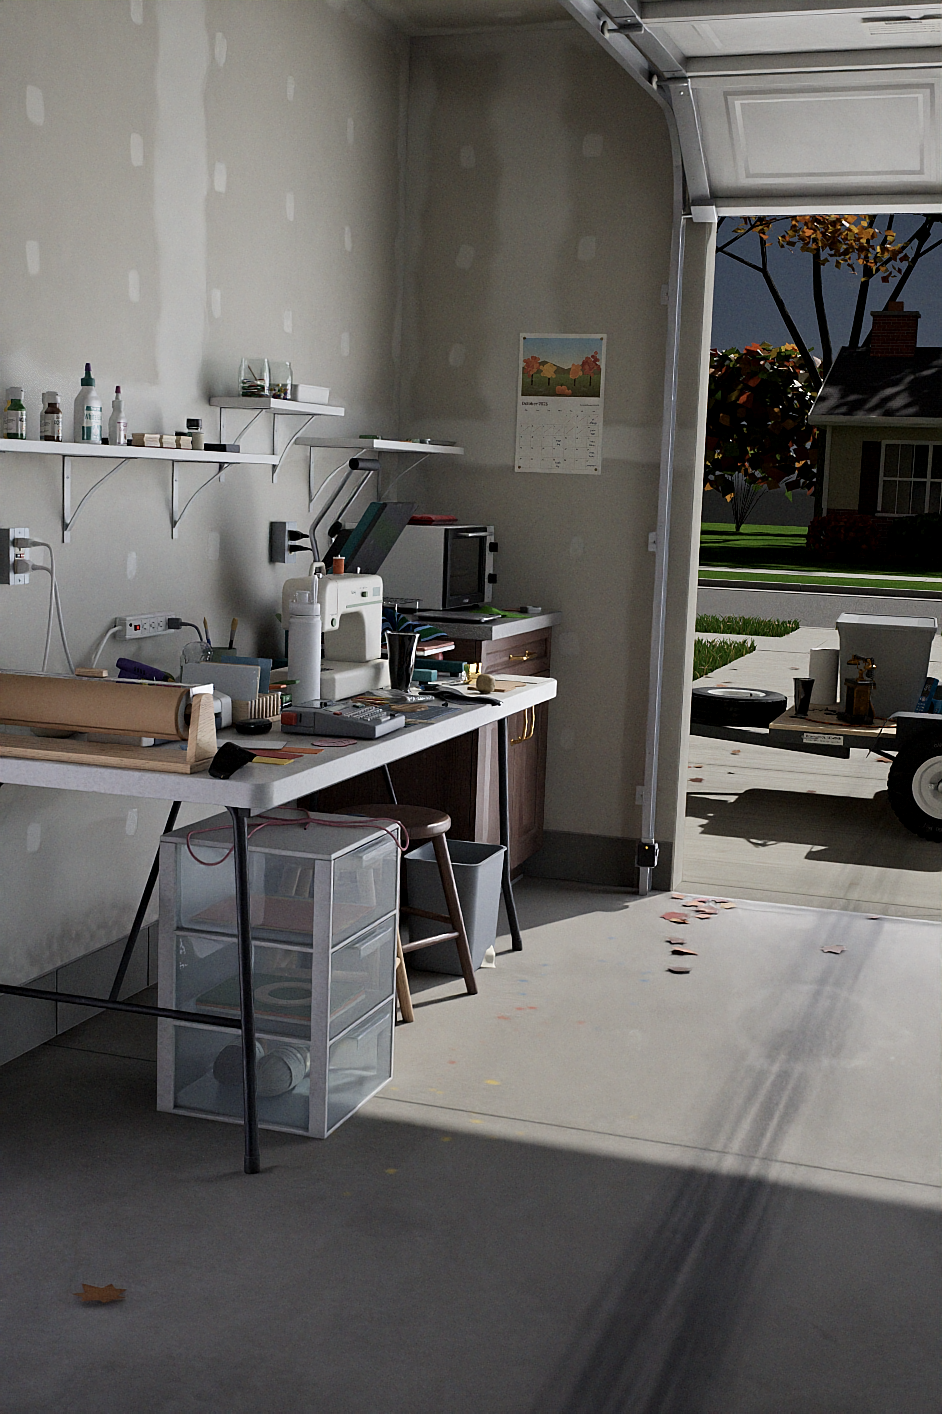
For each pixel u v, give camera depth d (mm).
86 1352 2432
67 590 3682
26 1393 2319
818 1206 3023
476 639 4685
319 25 4666
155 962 4184
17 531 3411
